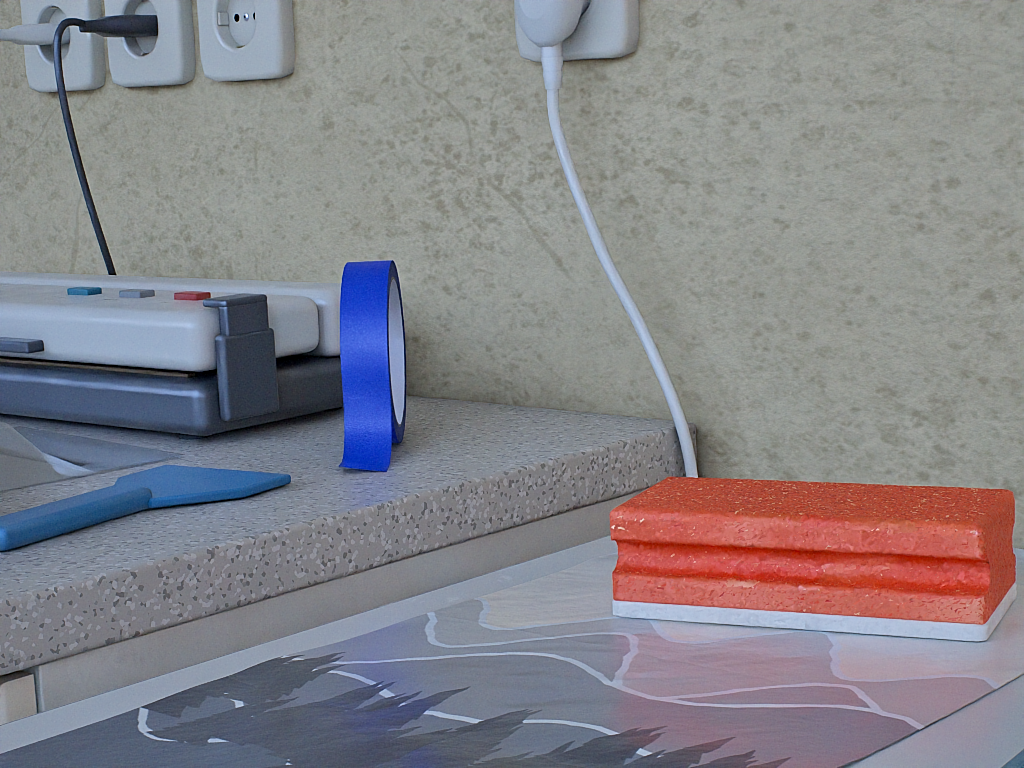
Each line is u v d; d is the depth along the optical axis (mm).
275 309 1105
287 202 1279
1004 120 931
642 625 779
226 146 1312
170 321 1073
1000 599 759
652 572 788
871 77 976
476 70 1152
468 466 976
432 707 682
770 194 1026
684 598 778
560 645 755
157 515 893
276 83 1270
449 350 1199
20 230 1485
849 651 731
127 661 799
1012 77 926
